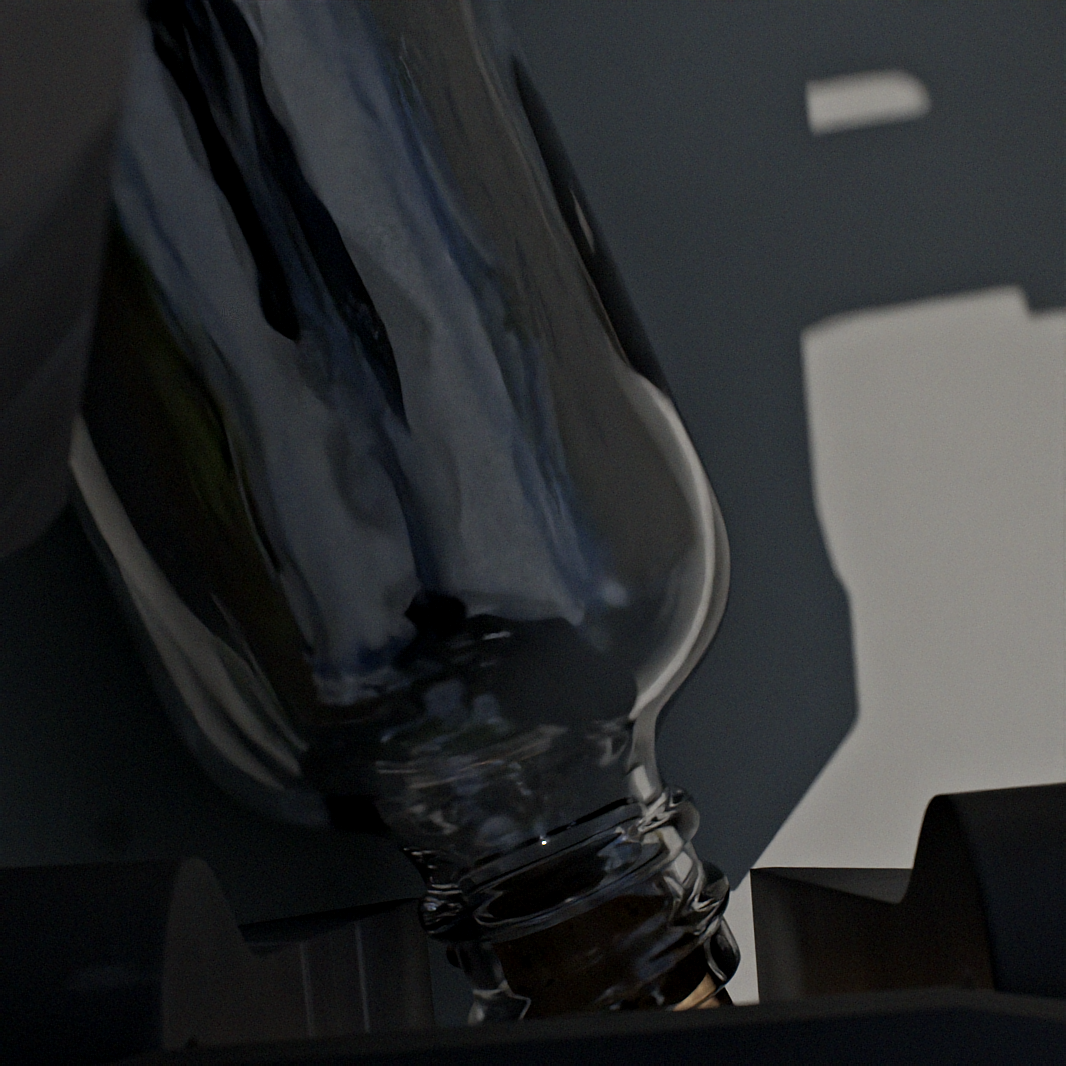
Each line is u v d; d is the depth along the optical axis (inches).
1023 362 9.05
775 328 8.97
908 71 8.97
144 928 5.79
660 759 9.00
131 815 8.84
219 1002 6.16
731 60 8.91
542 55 8.85
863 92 8.96
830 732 9.05
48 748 8.81
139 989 5.72
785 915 8.06
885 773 9.08
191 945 5.96
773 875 8.20
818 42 8.94
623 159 8.89
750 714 9.02
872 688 9.06
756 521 8.99
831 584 9.03
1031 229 9.04
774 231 8.95
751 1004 4.18
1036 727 9.12
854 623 9.04
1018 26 9.00
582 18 8.86
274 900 8.90
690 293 8.94
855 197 8.97
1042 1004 4.16
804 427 8.99
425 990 8.58
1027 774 9.12
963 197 9.01
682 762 9.01
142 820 8.85
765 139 8.94
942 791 9.10
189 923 5.96
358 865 8.92
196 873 6.04
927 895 6.19
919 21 8.97
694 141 8.91
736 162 8.93
